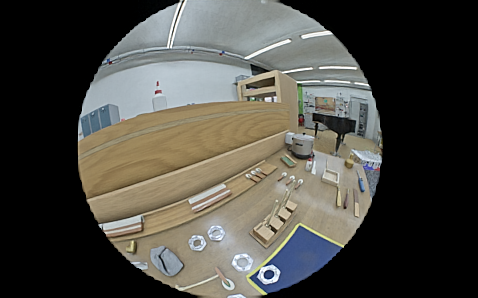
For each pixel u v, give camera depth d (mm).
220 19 906
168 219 258
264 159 630
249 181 436
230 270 124
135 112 1659
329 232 135
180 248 174
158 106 324
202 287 75
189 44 1557
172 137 338
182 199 369
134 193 246
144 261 97
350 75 1682
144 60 1356
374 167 268
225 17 861
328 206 218
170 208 306
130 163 257
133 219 200
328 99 3994
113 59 671
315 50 1404
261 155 601
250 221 262
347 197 191
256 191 386
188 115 353
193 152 399
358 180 230
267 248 169
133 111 1622
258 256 152
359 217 101
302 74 3593
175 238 203
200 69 2266
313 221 196
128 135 239
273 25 984
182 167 384
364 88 1639
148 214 255
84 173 115
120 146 225
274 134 710
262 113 583
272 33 1259
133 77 1361
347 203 169
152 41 980
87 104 693
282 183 402
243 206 324
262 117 590
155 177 309
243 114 501
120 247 94
